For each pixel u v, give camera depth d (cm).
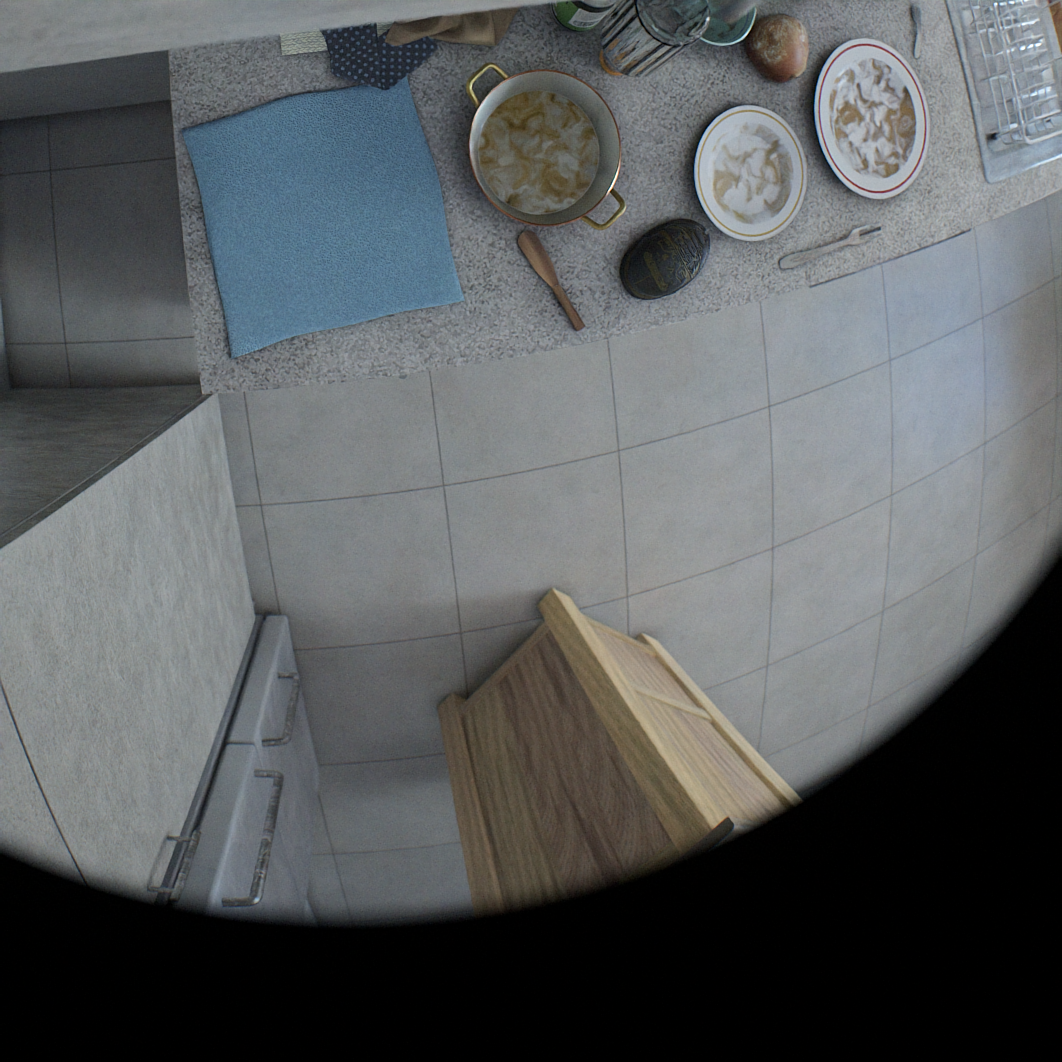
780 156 97.2
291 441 171.8
